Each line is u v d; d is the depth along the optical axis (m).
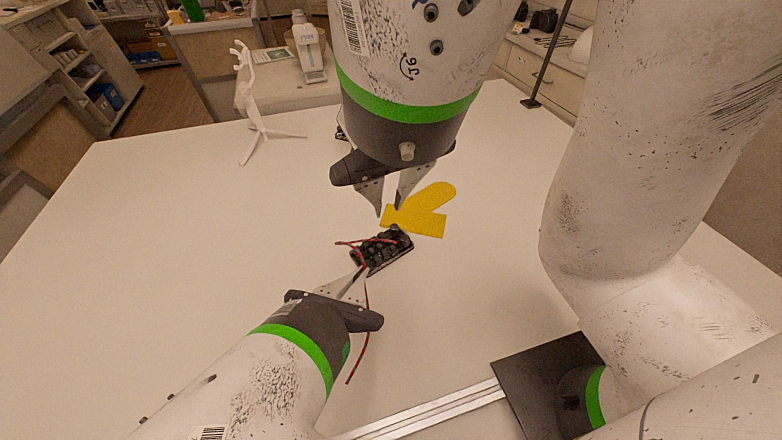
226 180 0.802
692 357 0.223
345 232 0.664
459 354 0.478
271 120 1.028
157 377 0.464
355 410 0.428
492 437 0.402
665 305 0.244
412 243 0.615
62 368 0.476
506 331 0.502
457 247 0.628
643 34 0.125
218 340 0.502
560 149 0.869
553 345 0.450
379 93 0.152
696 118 0.138
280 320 0.263
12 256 0.637
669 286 0.249
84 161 0.880
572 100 1.249
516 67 1.521
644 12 0.119
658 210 0.193
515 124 0.973
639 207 0.196
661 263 0.250
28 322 0.532
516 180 0.776
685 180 0.171
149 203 0.745
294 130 0.978
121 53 3.010
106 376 0.467
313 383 0.226
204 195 0.762
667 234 0.211
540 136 0.920
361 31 0.125
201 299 0.556
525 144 0.891
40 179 1.095
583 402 0.350
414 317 0.523
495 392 0.414
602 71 0.155
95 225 0.696
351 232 0.663
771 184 1.040
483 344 0.488
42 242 0.663
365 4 0.114
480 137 0.923
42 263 0.622
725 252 0.604
